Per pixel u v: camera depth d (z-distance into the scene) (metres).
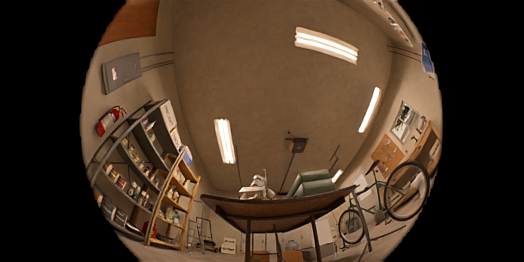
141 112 1.040
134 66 0.683
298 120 2.376
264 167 3.238
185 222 1.288
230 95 2.061
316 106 2.195
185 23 1.213
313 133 2.578
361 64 1.610
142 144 0.960
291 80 1.920
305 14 1.236
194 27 1.298
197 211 2.397
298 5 1.146
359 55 1.511
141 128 0.816
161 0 0.538
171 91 1.747
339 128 2.517
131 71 0.657
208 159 3.066
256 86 1.981
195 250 1.190
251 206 0.386
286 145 2.762
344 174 3.633
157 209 0.772
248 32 1.460
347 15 1.073
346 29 1.263
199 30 1.349
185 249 0.967
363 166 2.692
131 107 0.830
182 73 1.752
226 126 2.102
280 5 1.173
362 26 1.116
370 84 1.826
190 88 1.935
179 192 1.730
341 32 1.324
